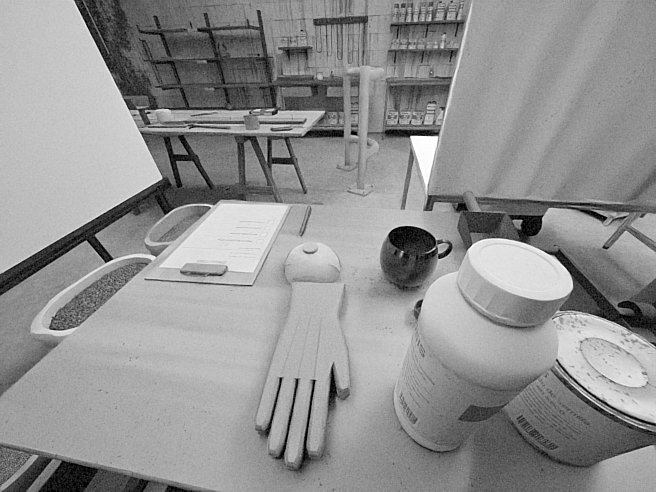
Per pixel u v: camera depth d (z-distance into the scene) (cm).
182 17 389.7
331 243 55.3
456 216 63.4
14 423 28.8
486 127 74.0
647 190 79.1
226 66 423.2
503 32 60.5
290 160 238.1
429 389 19.6
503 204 91.2
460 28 349.7
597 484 23.8
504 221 53.1
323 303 38.3
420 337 19.1
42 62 65.2
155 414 29.3
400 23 340.1
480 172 81.8
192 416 29.0
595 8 56.1
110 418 29.0
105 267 72.6
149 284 46.3
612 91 64.3
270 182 183.5
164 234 93.6
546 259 14.7
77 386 32.0
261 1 363.6
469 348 14.9
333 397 30.3
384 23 358.5
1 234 59.5
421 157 119.8
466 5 334.7
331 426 27.9
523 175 80.1
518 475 24.4
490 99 69.7
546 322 14.5
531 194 85.1
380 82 404.4
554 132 70.8
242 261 50.3
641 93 64.2
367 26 363.3
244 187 187.3
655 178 76.4
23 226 63.3
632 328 54.1
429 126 391.5
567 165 76.5
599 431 20.1
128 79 460.7
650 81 62.5
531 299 12.4
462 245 53.7
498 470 24.7
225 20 384.0
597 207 86.7
